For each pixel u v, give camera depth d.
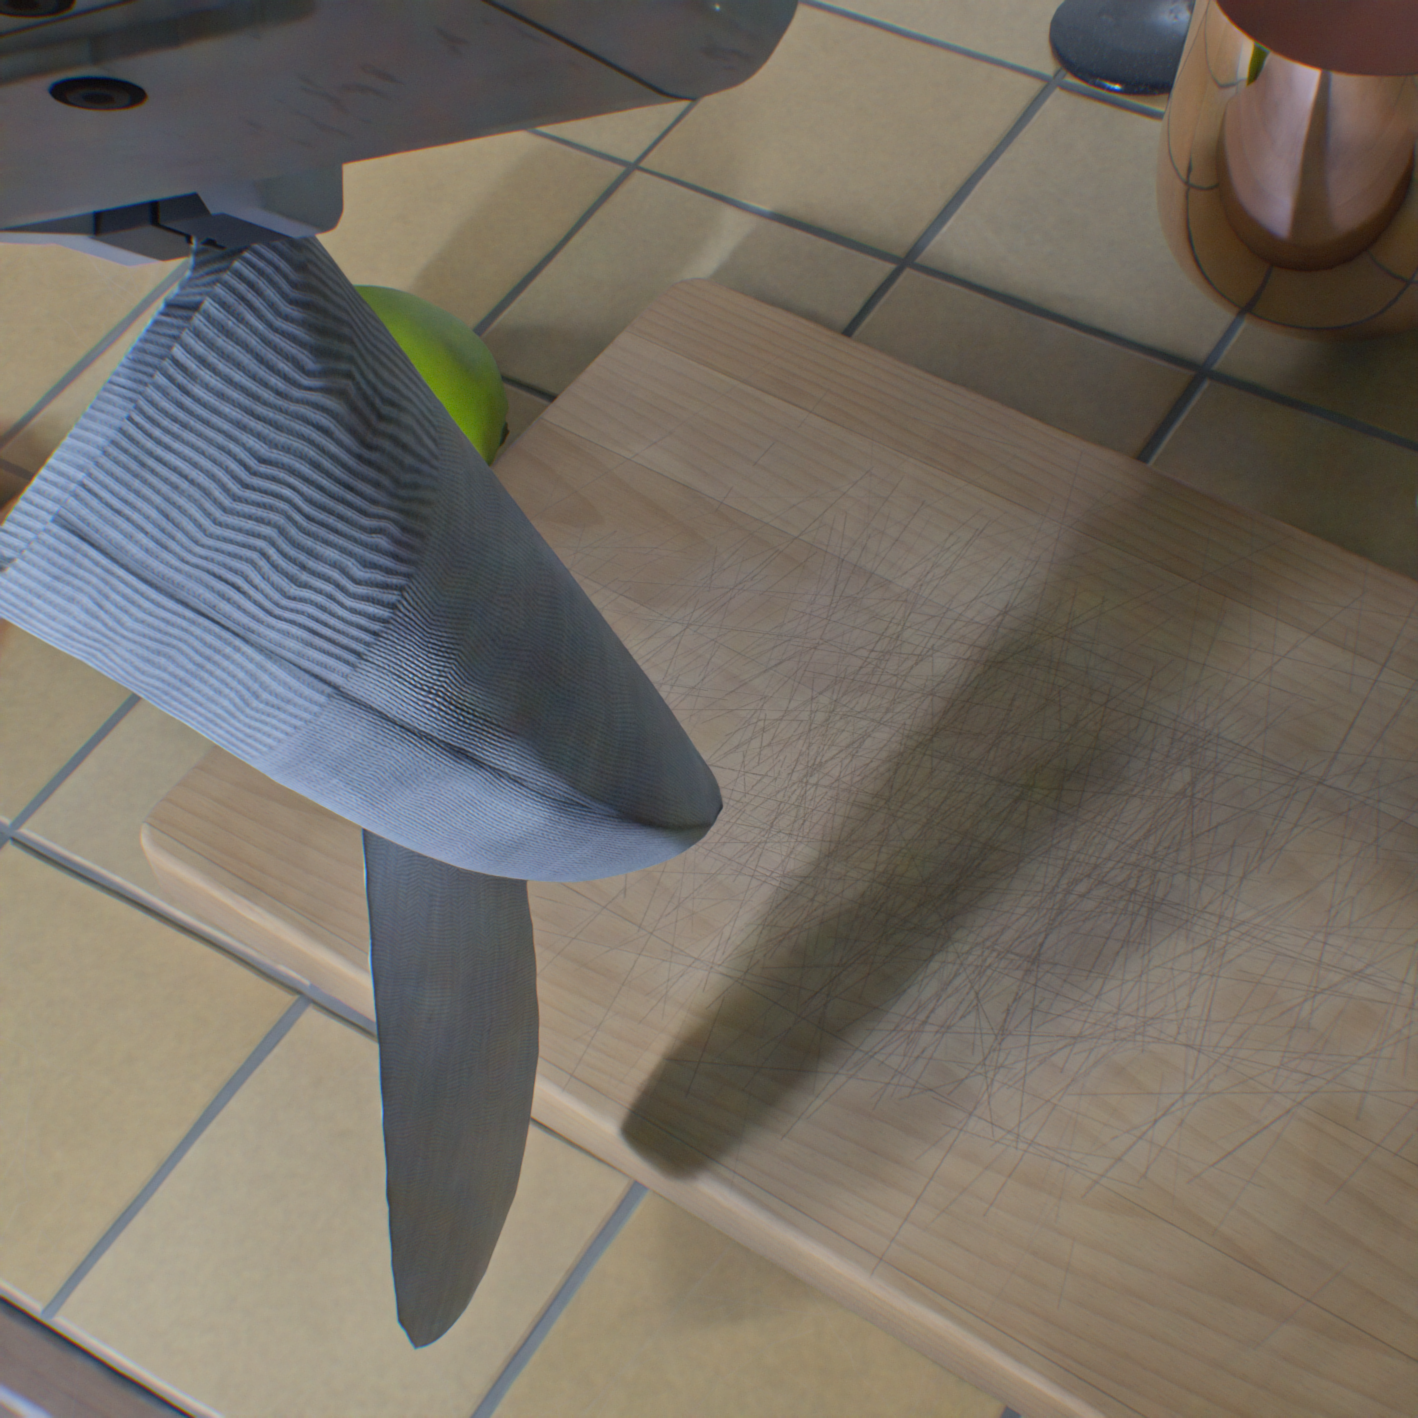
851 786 0.620
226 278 0.306
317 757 0.350
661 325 0.727
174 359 0.310
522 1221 0.576
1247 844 0.602
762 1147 0.560
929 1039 0.574
